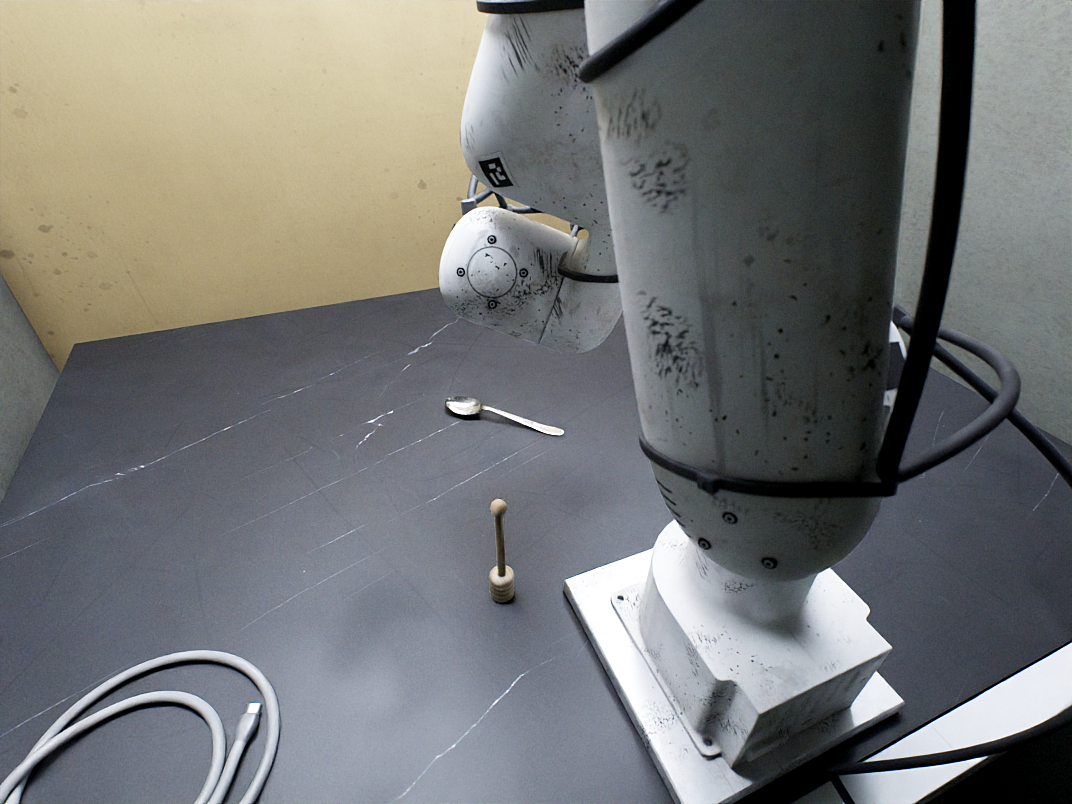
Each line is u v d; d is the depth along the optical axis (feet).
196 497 1.827
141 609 1.502
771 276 0.474
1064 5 2.244
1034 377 2.607
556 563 1.643
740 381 0.533
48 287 2.549
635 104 0.474
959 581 1.622
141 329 2.795
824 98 0.405
